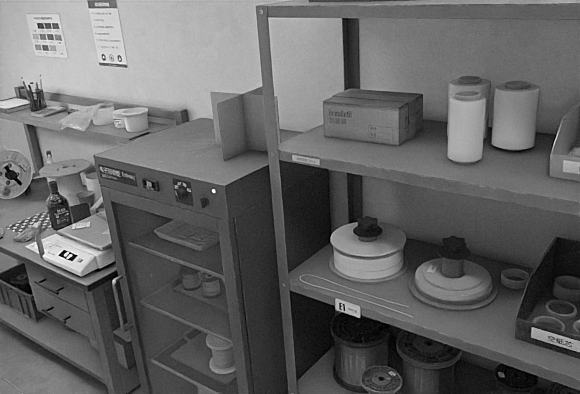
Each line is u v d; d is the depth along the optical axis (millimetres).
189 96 2446
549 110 1592
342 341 1885
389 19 1784
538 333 1416
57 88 3036
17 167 2936
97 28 2659
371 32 1835
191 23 2294
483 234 1840
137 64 2579
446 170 1401
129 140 2313
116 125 2518
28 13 2961
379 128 1606
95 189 2836
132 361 2694
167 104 2549
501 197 1284
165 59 2457
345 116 1654
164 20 2381
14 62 3207
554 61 1542
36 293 2557
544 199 1228
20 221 2781
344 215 2157
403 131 1600
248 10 2101
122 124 2508
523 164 1403
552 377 1360
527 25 1551
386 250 1747
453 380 1859
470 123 1376
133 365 2703
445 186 1358
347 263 1780
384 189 2009
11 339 3300
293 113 2138
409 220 1991
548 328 1391
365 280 1760
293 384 1953
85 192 2815
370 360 1898
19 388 2906
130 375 2649
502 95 1444
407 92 1831
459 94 1413
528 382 1741
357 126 1644
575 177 1288
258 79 2184
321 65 1992
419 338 1863
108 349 2355
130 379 2624
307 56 2014
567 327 1492
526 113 1436
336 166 1532
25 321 3119
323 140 1690
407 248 1944
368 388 1774
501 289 1679
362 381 1805
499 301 1624
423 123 1781
